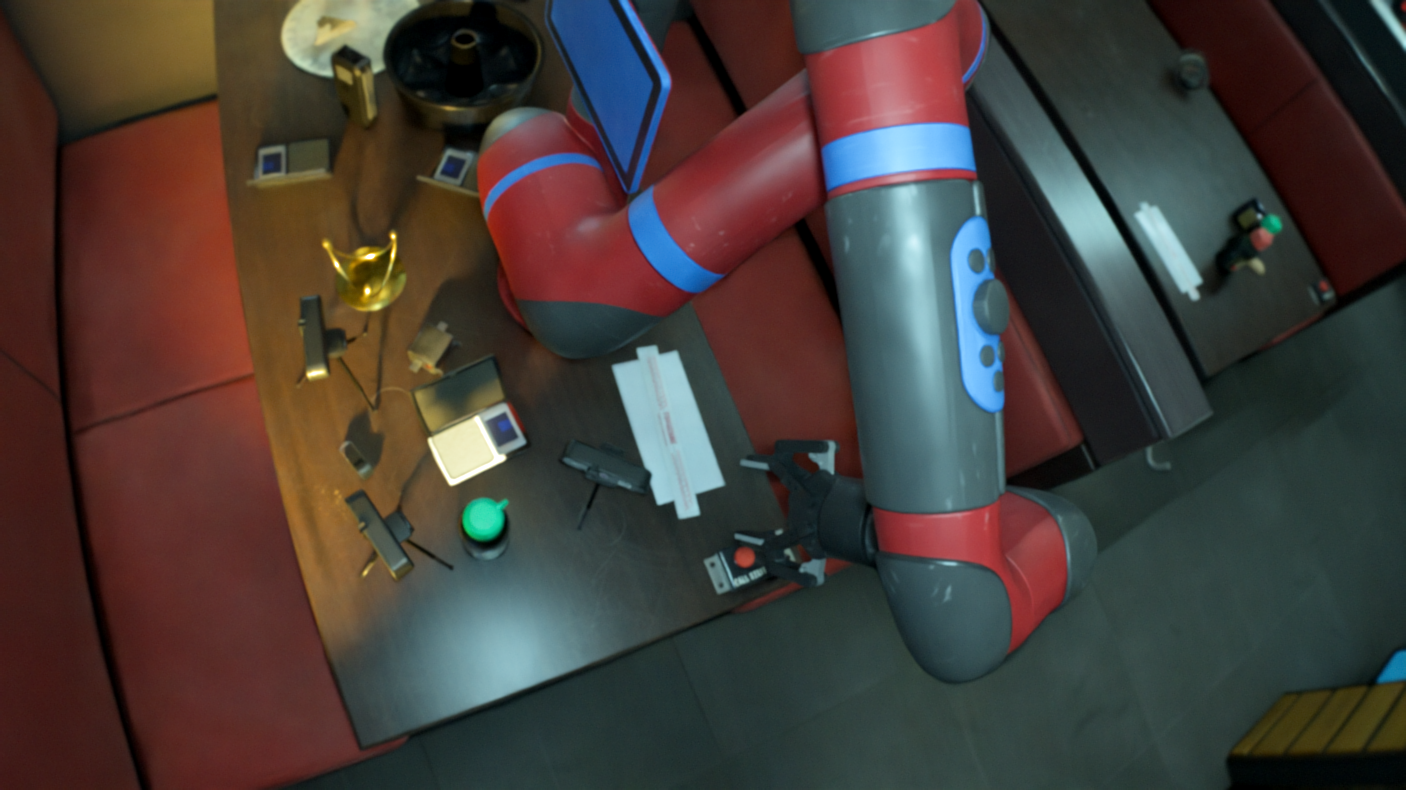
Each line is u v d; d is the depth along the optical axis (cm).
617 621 95.4
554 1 72.7
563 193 71.1
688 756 159.7
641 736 158.5
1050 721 187.4
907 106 38.1
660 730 160.1
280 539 110.4
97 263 114.6
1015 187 104.5
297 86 108.9
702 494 105.0
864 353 41.8
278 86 107.9
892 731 174.8
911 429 40.6
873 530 60.8
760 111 60.5
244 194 100.1
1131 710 195.9
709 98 168.9
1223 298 158.3
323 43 112.4
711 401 110.5
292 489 88.7
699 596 99.7
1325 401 277.9
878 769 170.3
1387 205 190.5
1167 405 93.1
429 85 114.7
